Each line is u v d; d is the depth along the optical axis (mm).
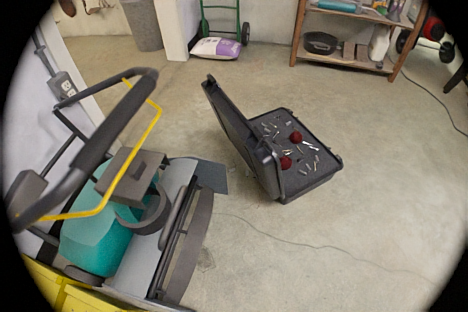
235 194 955
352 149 1124
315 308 678
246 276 747
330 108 1336
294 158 931
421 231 833
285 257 788
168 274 746
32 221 227
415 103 1400
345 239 827
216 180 858
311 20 1709
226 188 895
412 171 1033
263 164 546
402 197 940
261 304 690
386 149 1126
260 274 751
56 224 761
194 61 1703
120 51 1863
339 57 1594
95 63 1737
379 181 997
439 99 1451
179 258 683
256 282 735
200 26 1771
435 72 1726
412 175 1017
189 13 1620
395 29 1586
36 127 636
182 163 760
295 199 924
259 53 1791
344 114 1302
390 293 692
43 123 662
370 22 1603
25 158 608
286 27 1800
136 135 1182
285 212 902
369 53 1605
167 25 1489
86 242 535
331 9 1300
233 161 1064
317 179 863
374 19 1251
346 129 1219
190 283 730
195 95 1413
